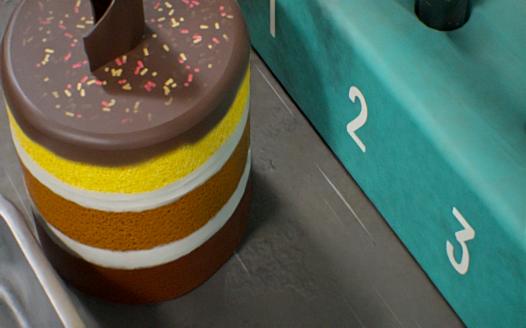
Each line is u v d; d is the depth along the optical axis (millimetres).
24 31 353
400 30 372
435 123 347
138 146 328
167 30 353
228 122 348
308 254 394
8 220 358
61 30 354
